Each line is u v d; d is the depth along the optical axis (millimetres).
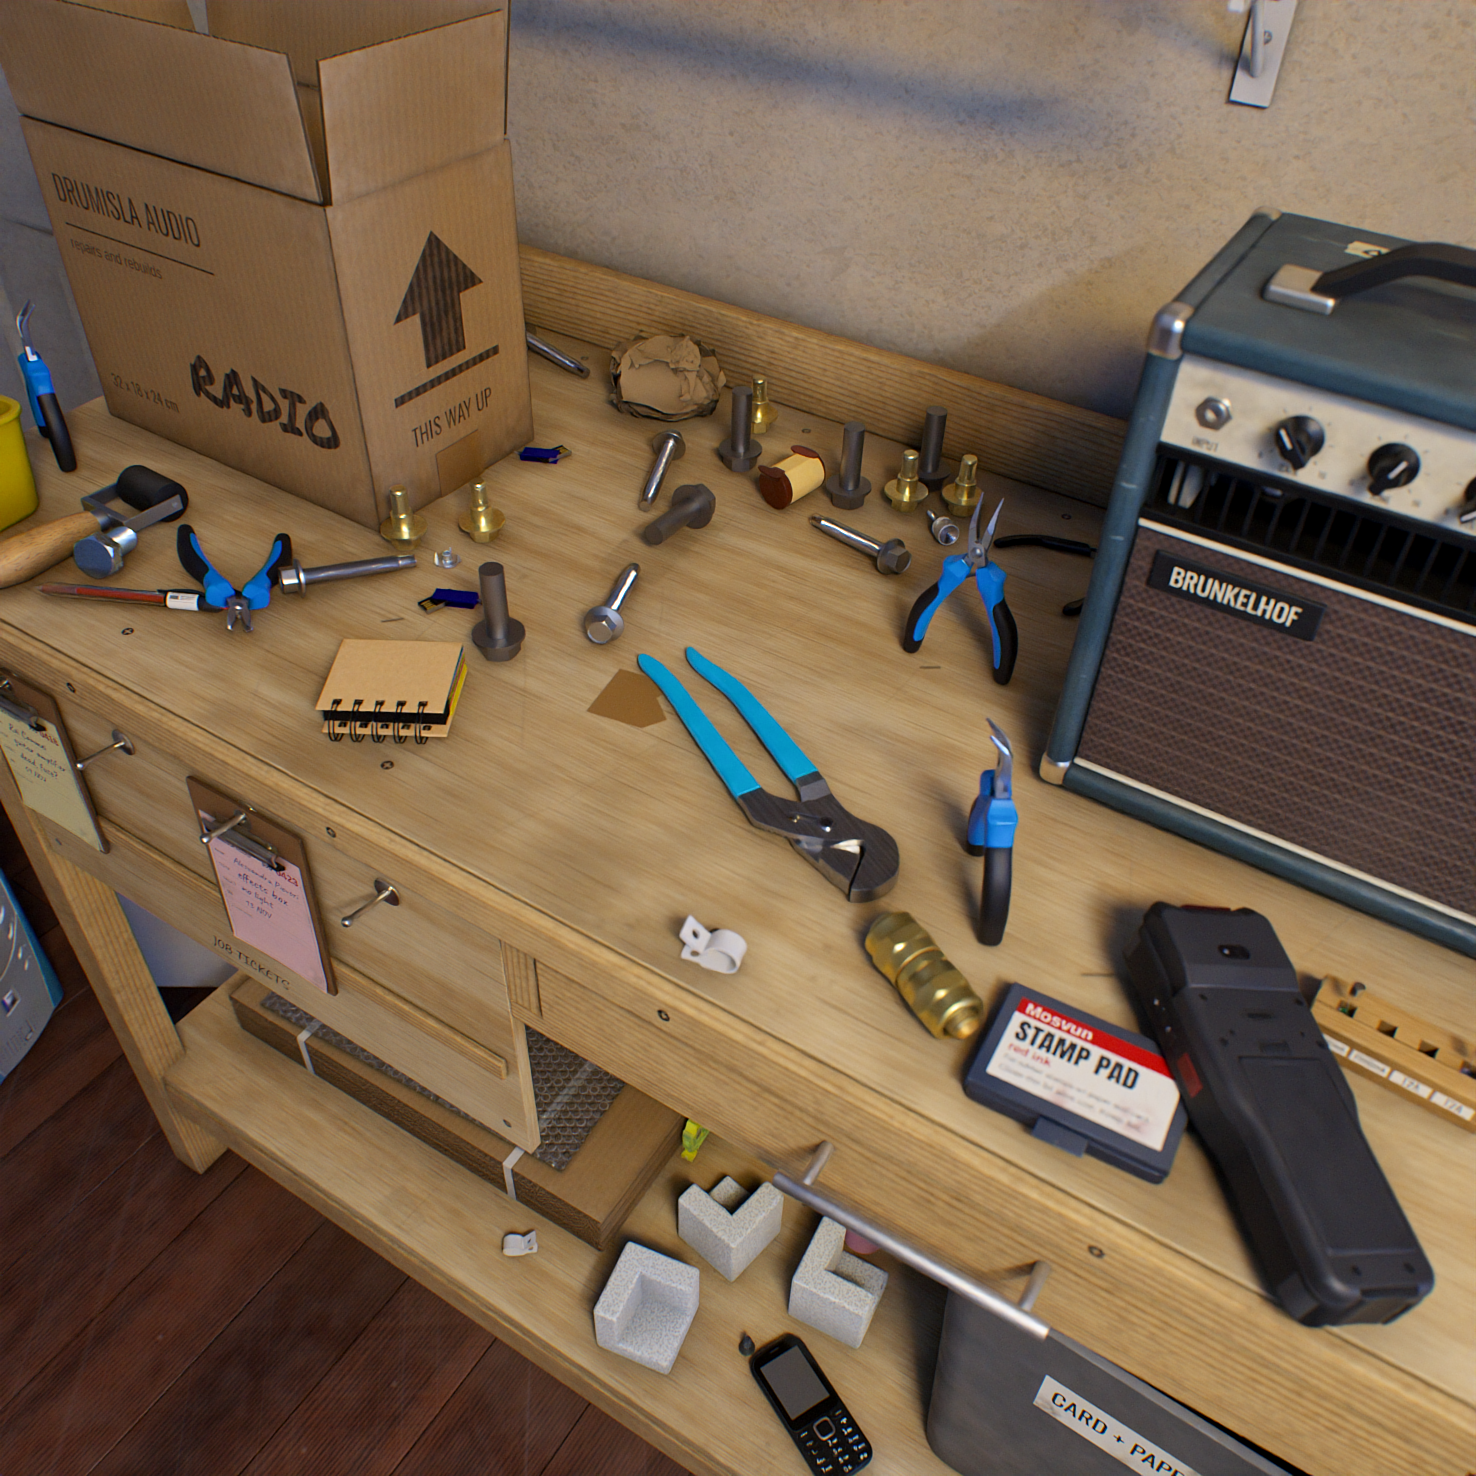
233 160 822
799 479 994
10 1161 1544
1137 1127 591
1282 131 841
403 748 790
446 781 769
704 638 882
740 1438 1156
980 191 972
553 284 1197
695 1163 1358
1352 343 565
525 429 1059
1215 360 580
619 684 842
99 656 845
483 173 906
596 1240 1271
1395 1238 535
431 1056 960
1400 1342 538
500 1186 1322
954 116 951
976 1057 637
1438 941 703
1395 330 577
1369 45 789
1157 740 723
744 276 1127
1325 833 698
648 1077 785
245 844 885
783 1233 1303
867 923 699
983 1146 602
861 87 976
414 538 936
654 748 798
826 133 1012
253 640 863
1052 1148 601
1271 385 582
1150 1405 859
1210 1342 628
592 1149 1297
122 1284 1438
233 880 950
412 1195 1319
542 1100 1336
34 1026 1659
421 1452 1321
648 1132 1313
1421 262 556
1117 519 648
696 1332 1226
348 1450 1319
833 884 719
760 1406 1177
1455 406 535
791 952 682
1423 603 597
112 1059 1655
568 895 706
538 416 1107
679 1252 1284
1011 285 1001
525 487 1020
